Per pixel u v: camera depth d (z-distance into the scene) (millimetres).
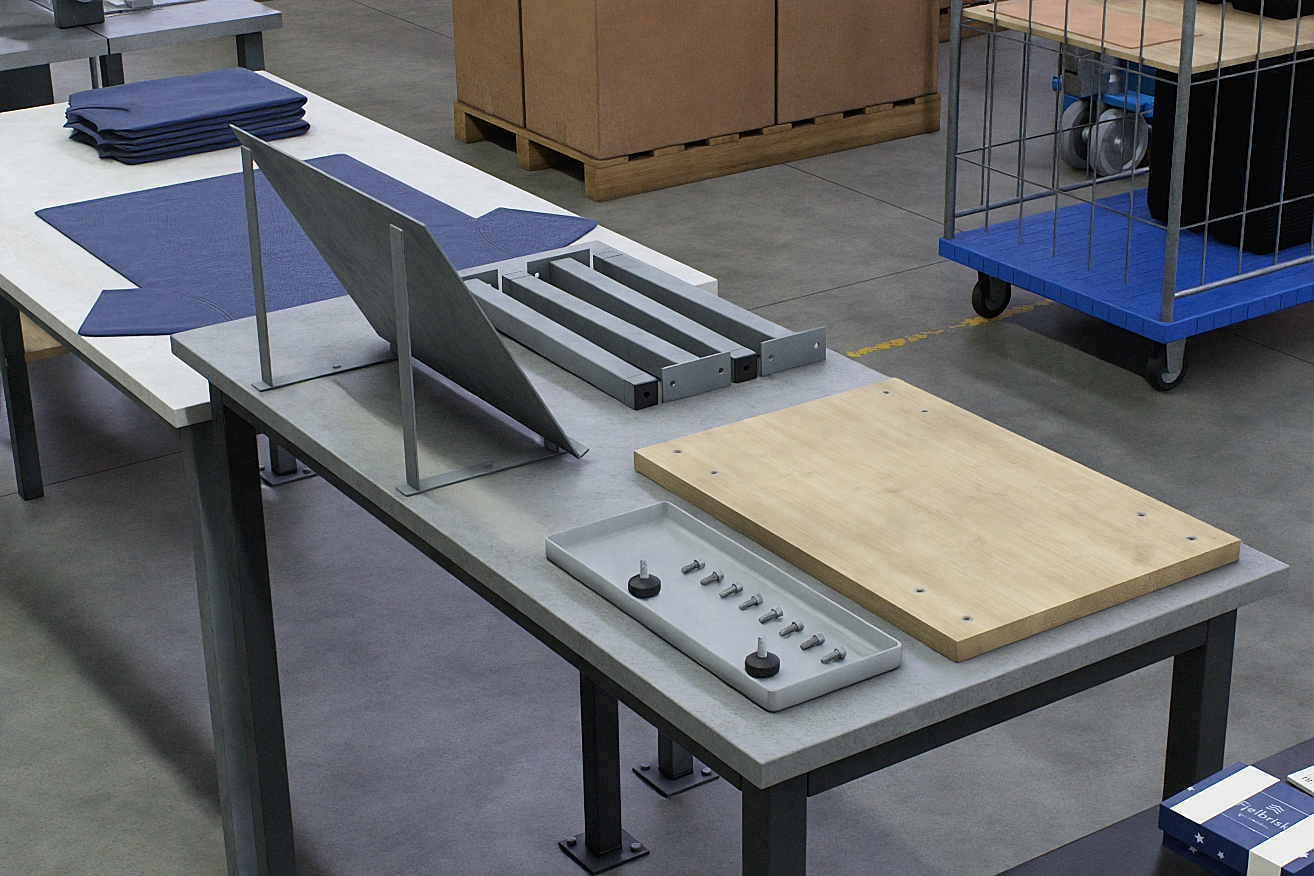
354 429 2432
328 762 3537
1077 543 2100
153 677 3796
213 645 2932
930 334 5217
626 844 3303
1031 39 7831
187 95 3913
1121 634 1993
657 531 2181
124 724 3655
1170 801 1845
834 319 5318
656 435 2403
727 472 2261
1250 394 4853
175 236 3365
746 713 1867
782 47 6374
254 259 2493
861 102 6597
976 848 3289
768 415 2394
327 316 2757
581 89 6147
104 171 3700
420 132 6870
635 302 2688
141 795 3458
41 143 3861
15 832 3370
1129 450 4591
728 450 2311
